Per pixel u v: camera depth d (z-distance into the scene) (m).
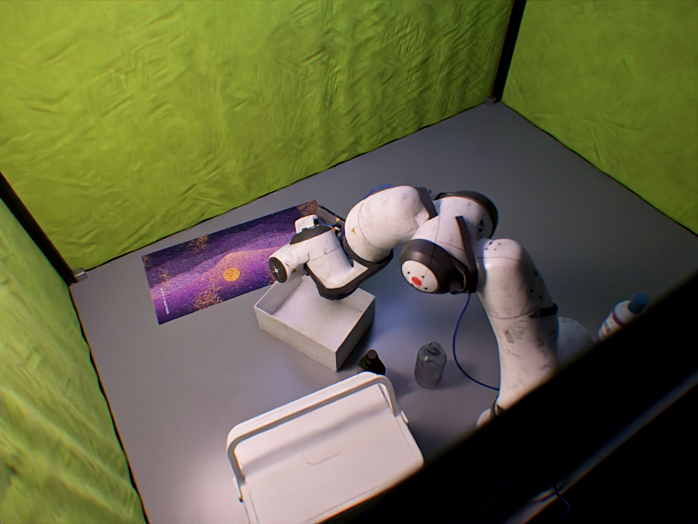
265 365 1.340
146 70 1.250
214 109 1.426
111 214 1.472
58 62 1.130
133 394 1.295
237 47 1.341
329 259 1.144
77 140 1.271
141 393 1.296
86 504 0.807
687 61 1.406
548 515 1.806
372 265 1.003
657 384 0.189
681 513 1.803
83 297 1.493
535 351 0.854
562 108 1.842
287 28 1.381
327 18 1.429
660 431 1.990
